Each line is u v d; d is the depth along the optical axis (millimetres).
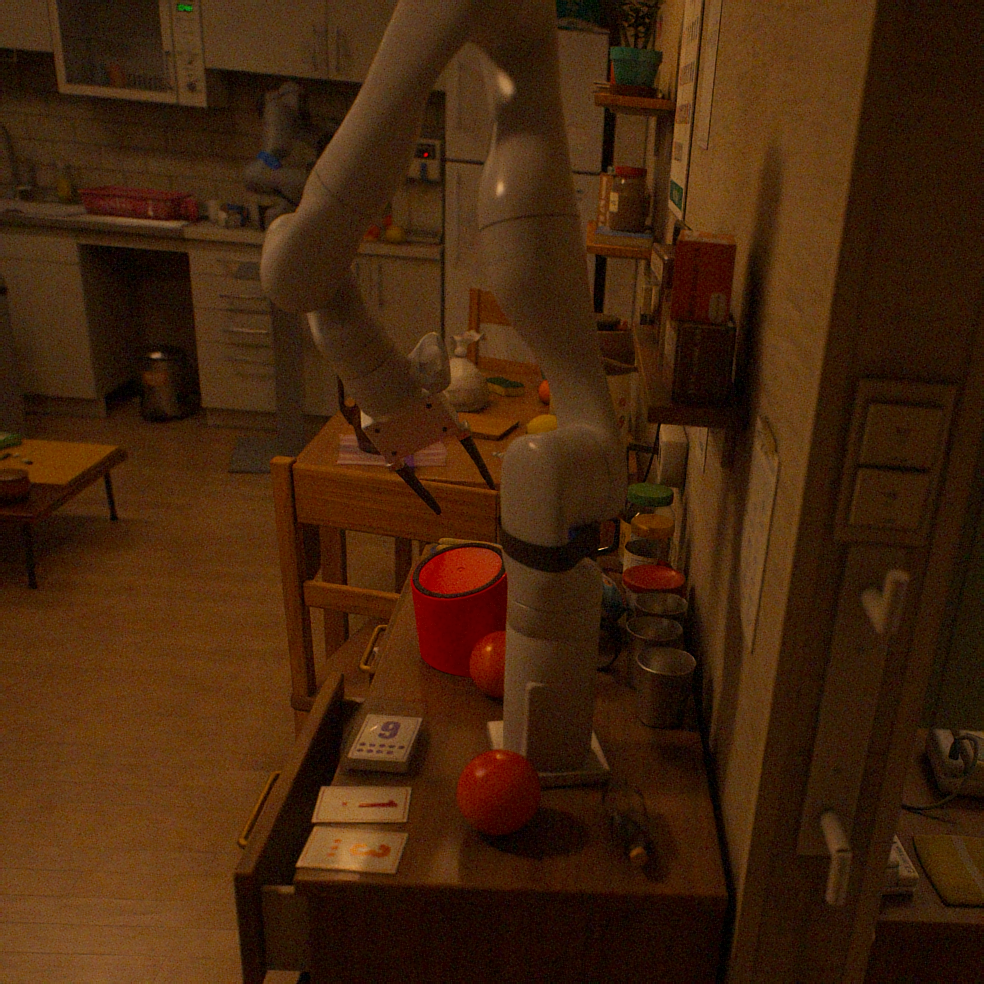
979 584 830
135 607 3157
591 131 4273
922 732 1619
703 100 1663
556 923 963
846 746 870
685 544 1572
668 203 2215
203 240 4493
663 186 2488
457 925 959
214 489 4126
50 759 2429
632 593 1404
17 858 2118
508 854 977
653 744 1172
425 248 4524
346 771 1073
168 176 4890
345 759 1093
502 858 971
